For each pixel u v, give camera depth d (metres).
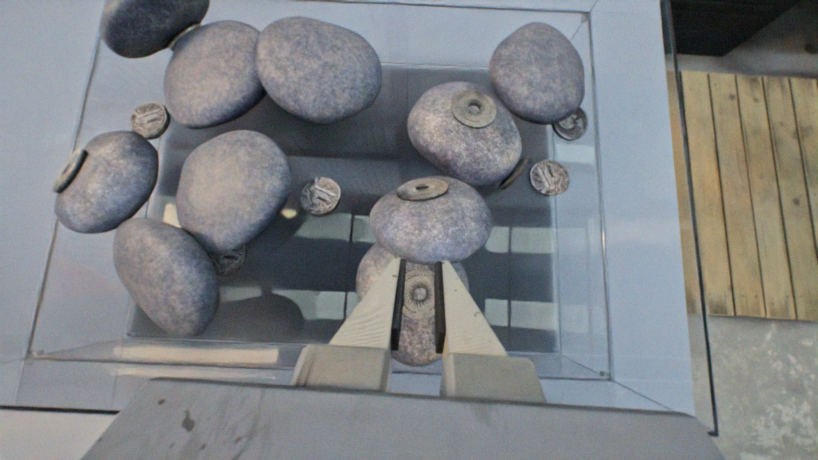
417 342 0.152
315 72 0.166
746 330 0.982
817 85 1.026
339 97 0.173
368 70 0.181
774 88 1.020
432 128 0.166
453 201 0.138
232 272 0.177
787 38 1.160
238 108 0.175
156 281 0.137
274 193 0.161
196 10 0.176
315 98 0.168
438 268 0.095
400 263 0.096
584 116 0.196
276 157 0.163
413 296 0.151
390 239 0.132
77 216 0.144
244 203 0.158
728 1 0.924
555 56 0.171
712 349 0.971
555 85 0.166
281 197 0.164
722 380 0.956
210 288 0.145
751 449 0.925
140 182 0.151
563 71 0.170
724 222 0.947
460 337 0.071
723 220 0.943
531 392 0.058
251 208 0.159
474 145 0.161
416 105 0.177
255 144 0.163
